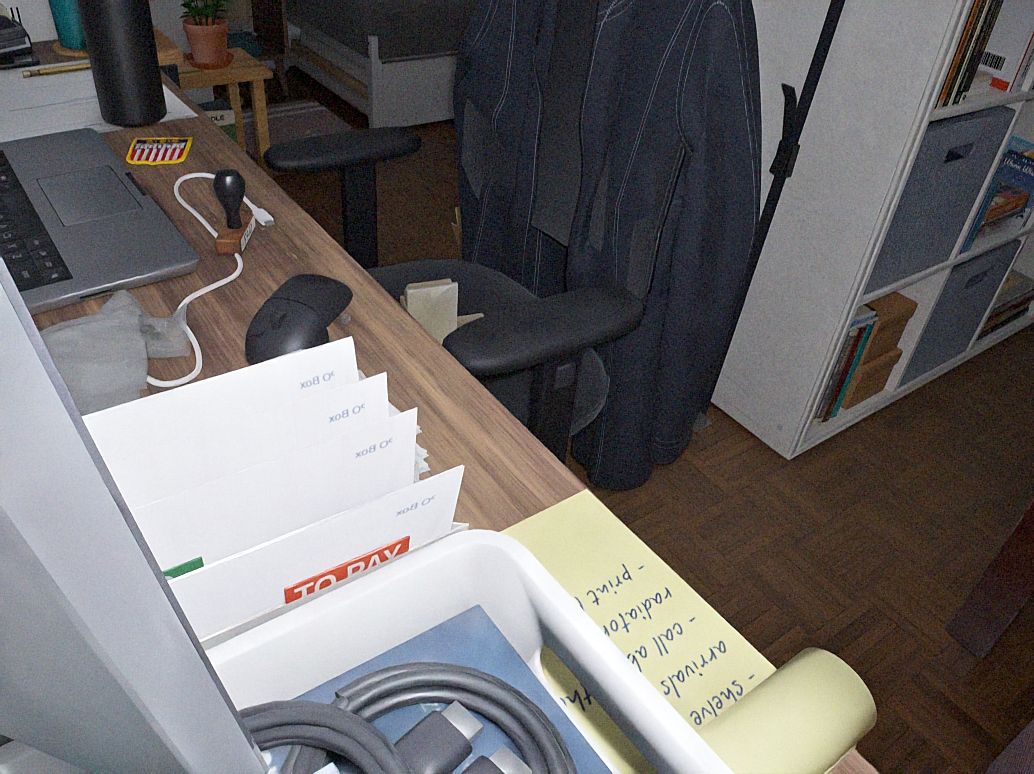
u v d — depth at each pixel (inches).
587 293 35.48
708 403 67.28
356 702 10.58
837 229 54.92
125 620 3.91
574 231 42.81
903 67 47.50
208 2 122.41
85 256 25.50
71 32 42.68
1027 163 68.37
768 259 60.70
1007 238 68.14
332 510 12.62
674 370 41.43
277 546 10.18
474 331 32.42
